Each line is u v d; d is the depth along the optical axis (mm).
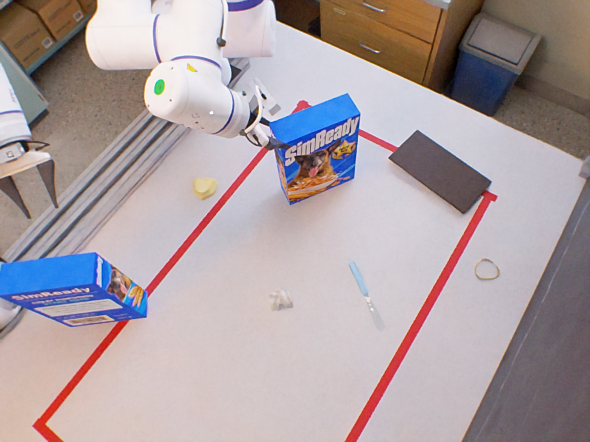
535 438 679
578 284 886
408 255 1244
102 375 1146
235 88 1534
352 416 1076
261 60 1584
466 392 1085
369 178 1355
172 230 1314
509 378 968
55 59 2619
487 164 1356
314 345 1153
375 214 1303
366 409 1080
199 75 804
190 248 1287
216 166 1402
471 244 1248
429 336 1147
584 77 2102
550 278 1103
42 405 1120
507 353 1093
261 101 884
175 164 1413
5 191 1017
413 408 1076
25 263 953
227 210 1333
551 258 1201
